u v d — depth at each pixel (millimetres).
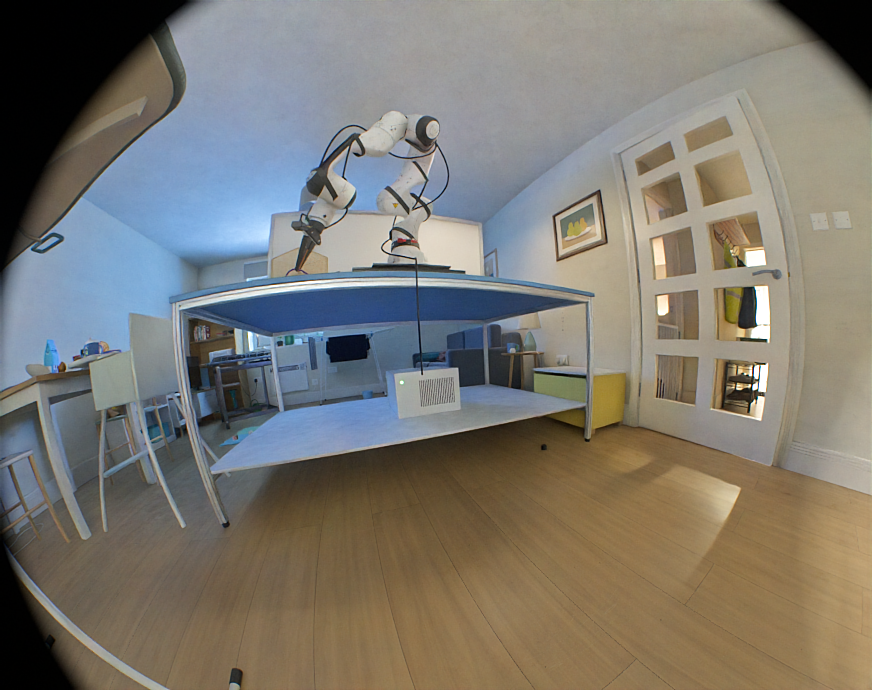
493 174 1972
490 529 777
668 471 1009
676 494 827
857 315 384
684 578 462
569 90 914
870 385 370
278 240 1459
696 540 575
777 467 811
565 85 876
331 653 338
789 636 189
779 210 571
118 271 824
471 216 2848
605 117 1104
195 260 2042
